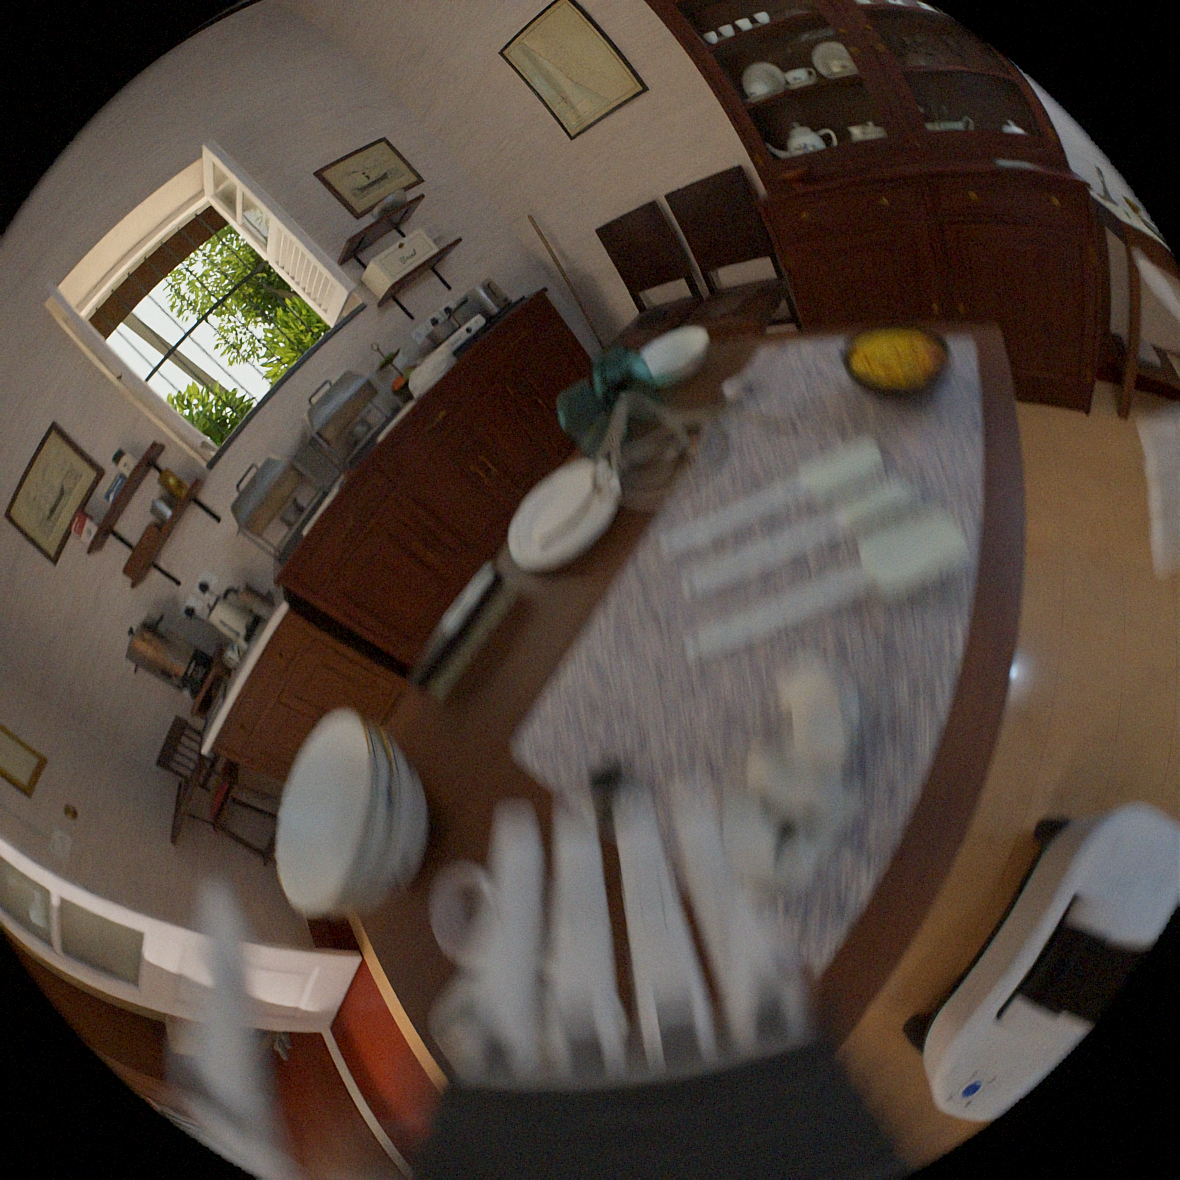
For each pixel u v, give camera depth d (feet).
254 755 4.318
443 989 0.864
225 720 4.012
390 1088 2.227
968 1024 0.578
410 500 5.174
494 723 1.426
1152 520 0.273
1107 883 0.483
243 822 5.021
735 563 1.205
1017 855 1.418
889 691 0.773
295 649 4.591
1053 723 1.676
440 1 1.852
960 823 0.528
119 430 3.299
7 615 2.213
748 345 1.944
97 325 3.582
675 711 1.075
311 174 3.826
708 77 2.192
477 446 5.667
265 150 3.100
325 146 3.710
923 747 0.660
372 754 1.127
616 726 1.150
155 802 3.682
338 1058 2.658
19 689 2.314
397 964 0.987
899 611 0.851
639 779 1.015
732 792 0.712
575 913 0.306
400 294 5.631
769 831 0.684
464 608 1.677
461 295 6.330
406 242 4.785
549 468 6.538
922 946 1.490
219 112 2.083
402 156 4.573
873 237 2.701
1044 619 2.043
